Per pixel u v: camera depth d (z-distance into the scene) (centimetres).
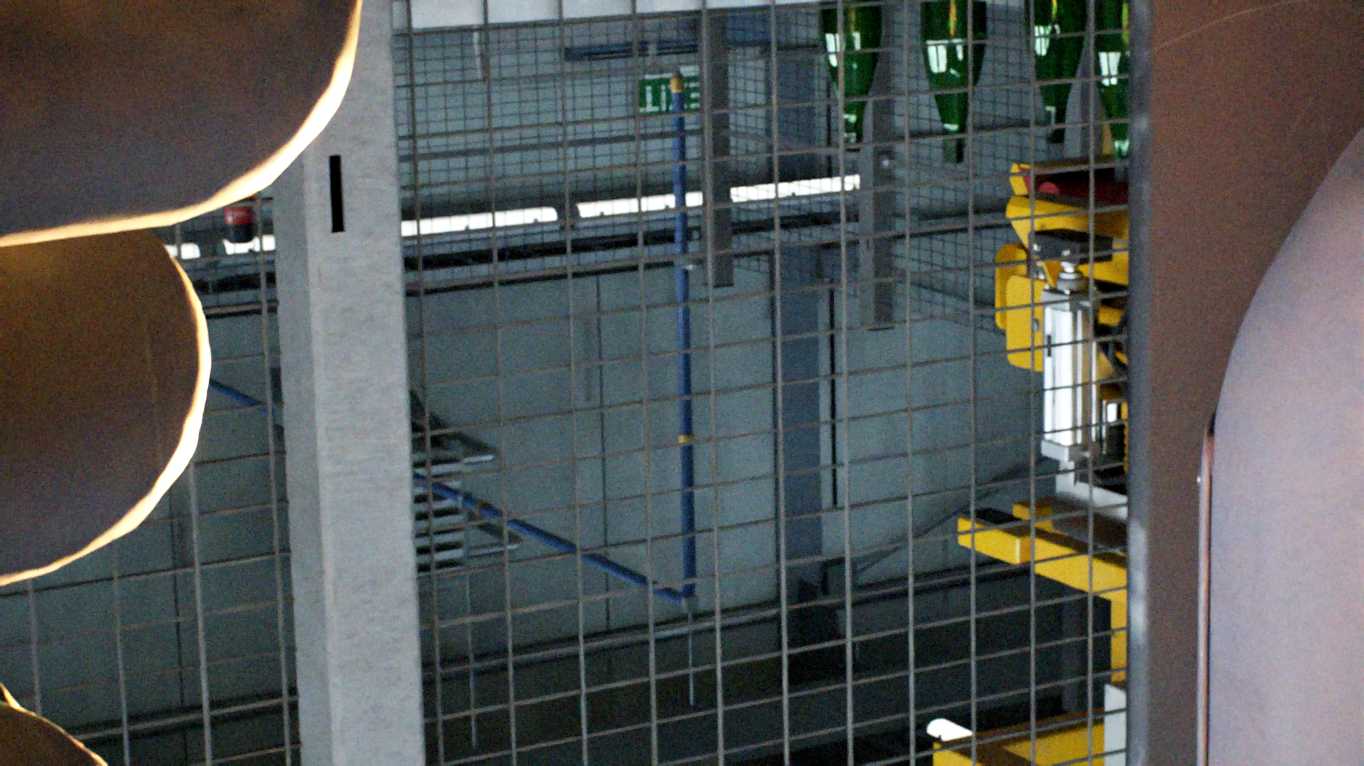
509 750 186.6
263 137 7.1
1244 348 43.2
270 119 7.1
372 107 171.9
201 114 6.9
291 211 173.2
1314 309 40.5
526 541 1301.2
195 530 173.3
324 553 175.3
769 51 1319.0
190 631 1229.1
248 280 1209.1
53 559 8.3
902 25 1355.1
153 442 8.2
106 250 8.2
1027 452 1430.3
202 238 1203.9
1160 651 59.8
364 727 178.2
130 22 6.7
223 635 1236.8
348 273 172.8
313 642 178.4
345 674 176.9
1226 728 43.7
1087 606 642.3
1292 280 41.7
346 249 172.5
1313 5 56.5
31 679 1198.1
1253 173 57.4
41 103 6.6
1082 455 364.1
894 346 1381.7
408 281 1215.2
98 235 8.2
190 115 6.9
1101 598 1467.8
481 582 1293.4
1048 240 360.9
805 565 1374.5
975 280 1399.0
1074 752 422.4
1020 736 419.5
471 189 1260.3
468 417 1277.2
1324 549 40.6
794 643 1378.6
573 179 1283.8
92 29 6.6
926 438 1399.3
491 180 179.2
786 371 1352.1
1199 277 58.1
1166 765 60.3
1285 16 56.7
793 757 1382.5
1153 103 57.7
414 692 179.5
